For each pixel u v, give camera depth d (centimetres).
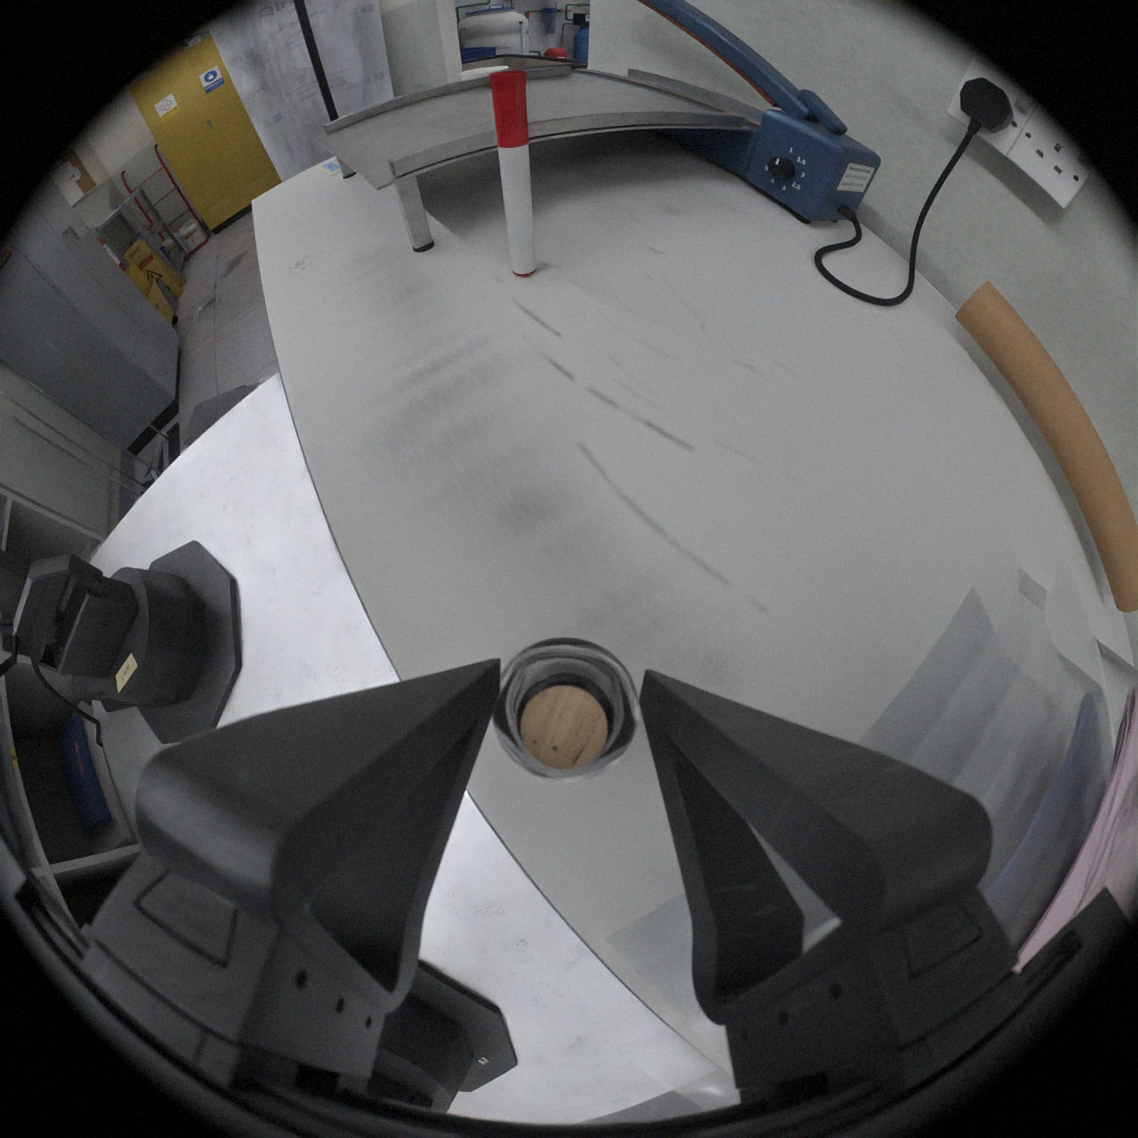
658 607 17.8
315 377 21.0
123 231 97.8
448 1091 13.3
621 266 23.5
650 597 17.9
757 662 17.2
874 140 20.0
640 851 15.1
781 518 18.9
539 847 15.1
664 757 7.9
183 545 31.0
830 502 19.2
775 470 19.6
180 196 133.1
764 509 19.0
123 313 79.5
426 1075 13.7
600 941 13.9
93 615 17.4
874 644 17.4
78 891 24.8
